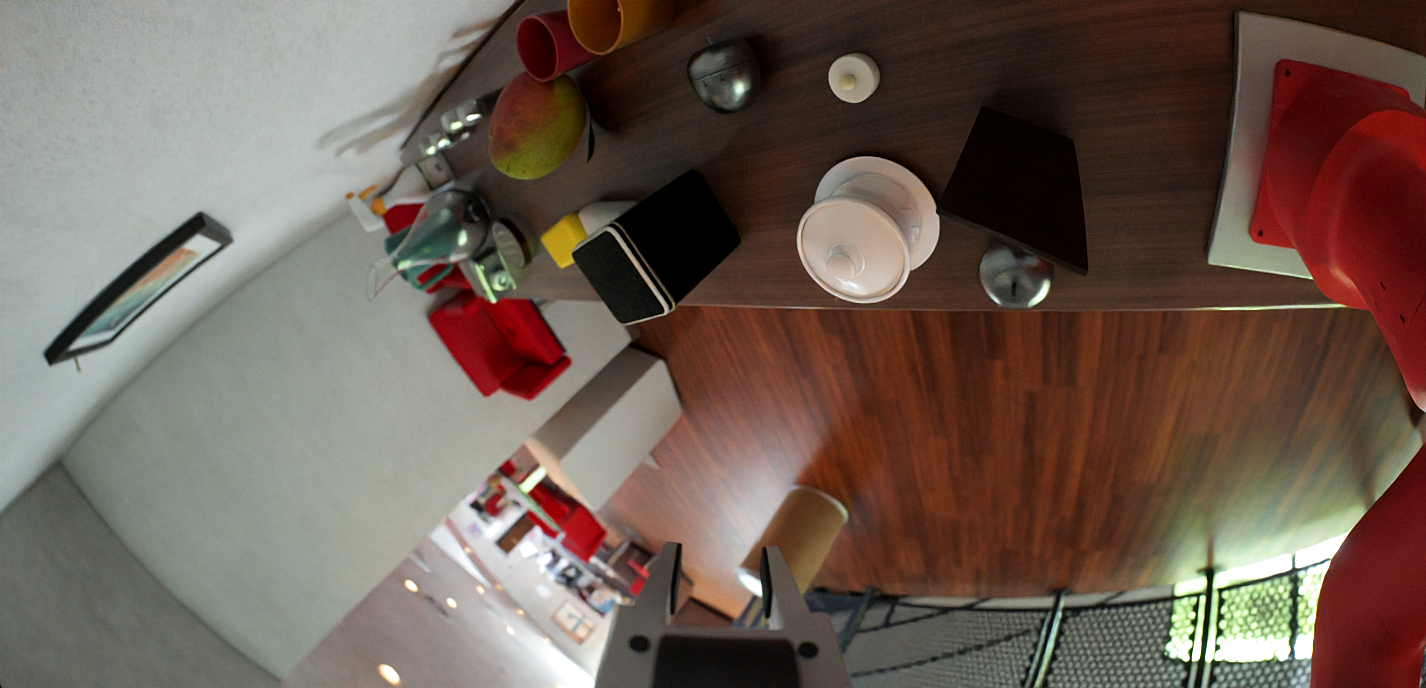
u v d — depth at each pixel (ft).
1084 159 0.891
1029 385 4.595
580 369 7.916
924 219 1.217
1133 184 0.840
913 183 1.174
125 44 0.319
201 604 2.697
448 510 5.928
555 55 1.697
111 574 1.473
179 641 1.919
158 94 0.518
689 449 10.922
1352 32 0.287
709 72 1.143
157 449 2.790
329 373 4.844
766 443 8.608
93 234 0.592
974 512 6.327
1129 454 4.135
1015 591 6.920
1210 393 3.167
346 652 5.643
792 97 1.266
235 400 3.791
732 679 0.264
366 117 1.975
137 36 0.337
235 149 1.116
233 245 2.220
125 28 0.294
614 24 1.454
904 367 5.572
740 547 13.674
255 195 1.740
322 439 4.664
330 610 4.208
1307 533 2.514
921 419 5.897
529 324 5.669
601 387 8.382
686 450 11.071
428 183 2.743
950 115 1.041
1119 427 4.079
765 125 1.371
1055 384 4.375
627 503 18.796
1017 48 0.856
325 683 4.159
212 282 2.608
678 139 1.598
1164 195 0.799
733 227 1.667
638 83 1.550
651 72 1.491
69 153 0.322
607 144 1.823
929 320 4.973
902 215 1.118
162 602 2.092
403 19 1.205
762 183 1.503
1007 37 0.856
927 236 1.237
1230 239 0.695
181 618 2.248
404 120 2.581
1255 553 3.230
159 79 0.485
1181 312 3.105
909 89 1.065
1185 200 0.767
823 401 6.883
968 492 6.154
